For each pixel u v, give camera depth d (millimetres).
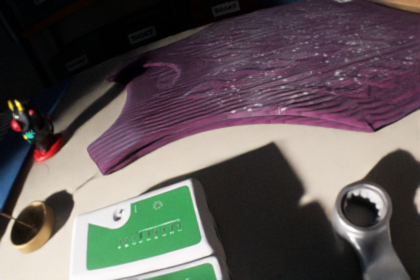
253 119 232
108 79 413
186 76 319
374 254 109
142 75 386
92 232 154
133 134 248
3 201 235
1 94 1651
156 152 244
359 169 168
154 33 1257
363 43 280
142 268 129
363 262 108
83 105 386
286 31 359
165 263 129
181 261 129
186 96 280
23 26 1392
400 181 147
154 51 433
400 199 138
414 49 242
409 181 144
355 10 386
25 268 169
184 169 217
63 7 1051
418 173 146
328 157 185
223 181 196
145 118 266
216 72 306
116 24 1422
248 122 233
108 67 499
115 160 228
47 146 295
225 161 212
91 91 423
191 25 1546
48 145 297
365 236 118
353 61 252
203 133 247
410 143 167
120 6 1497
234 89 265
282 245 144
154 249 135
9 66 1535
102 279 128
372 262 106
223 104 248
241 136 230
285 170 188
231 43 369
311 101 215
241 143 223
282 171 188
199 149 231
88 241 149
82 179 243
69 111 388
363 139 187
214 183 197
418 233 117
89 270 131
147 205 162
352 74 232
